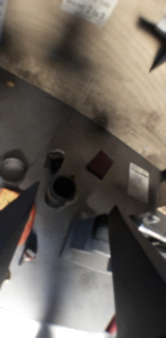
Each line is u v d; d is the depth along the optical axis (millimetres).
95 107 527
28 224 311
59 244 336
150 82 384
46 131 456
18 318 221
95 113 548
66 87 492
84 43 347
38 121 457
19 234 56
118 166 542
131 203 498
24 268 274
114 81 422
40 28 327
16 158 373
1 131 380
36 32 340
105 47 342
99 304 304
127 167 563
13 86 462
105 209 440
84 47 357
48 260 306
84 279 322
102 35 314
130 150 618
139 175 576
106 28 295
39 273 283
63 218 369
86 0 238
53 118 493
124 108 490
